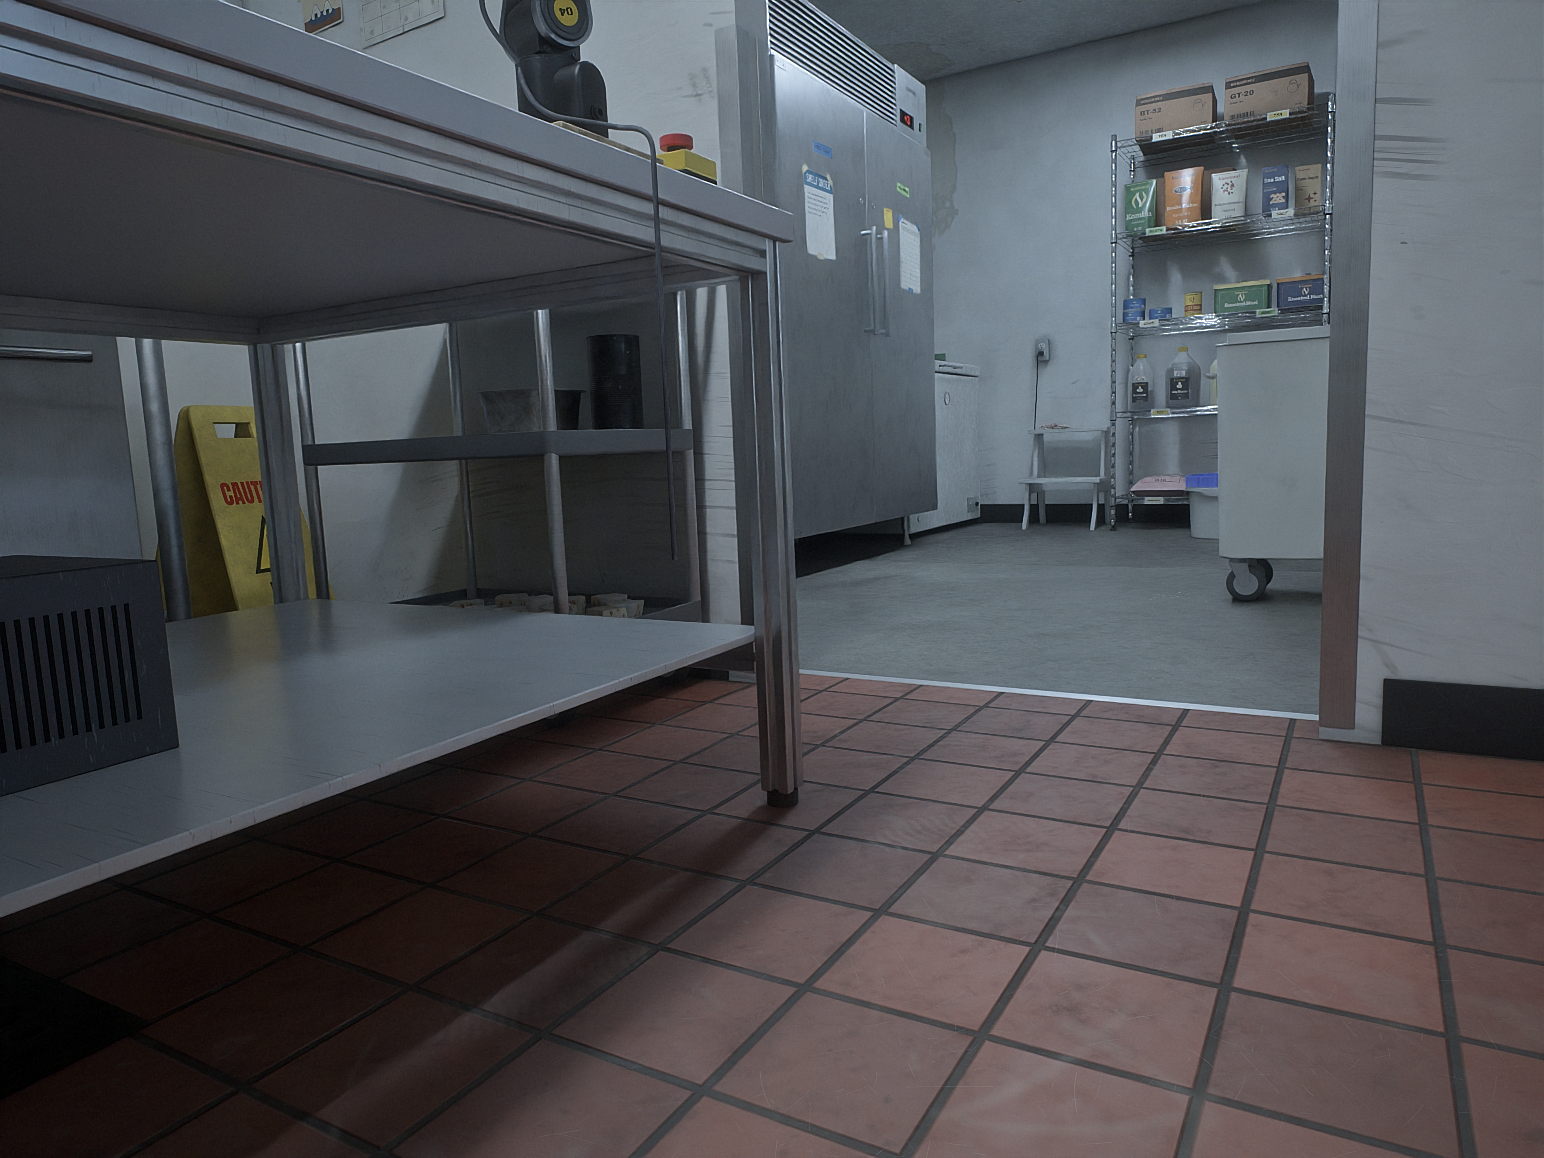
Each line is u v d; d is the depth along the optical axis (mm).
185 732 928
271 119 675
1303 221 4589
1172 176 4636
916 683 1968
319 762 817
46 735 787
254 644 1374
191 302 1535
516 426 1810
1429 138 1363
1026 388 5456
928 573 3589
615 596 2011
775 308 1264
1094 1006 837
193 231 1079
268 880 1161
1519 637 1383
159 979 945
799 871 1126
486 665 1171
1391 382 1421
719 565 2043
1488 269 1349
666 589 2120
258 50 645
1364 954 901
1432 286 1382
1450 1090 714
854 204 3780
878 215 3966
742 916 1024
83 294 1429
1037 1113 708
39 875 609
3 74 533
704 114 1927
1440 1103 701
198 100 624
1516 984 844
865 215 3865
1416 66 1360
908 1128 698
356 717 956
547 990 897
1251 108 4406
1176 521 5149
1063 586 3151
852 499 3839
